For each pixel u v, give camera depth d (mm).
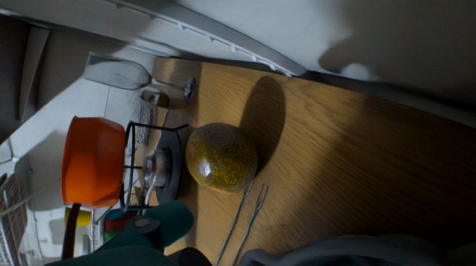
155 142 624
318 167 174
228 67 325
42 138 706
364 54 106
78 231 918
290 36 129
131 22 240
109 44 735
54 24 464
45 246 833
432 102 123
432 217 95
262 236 214
